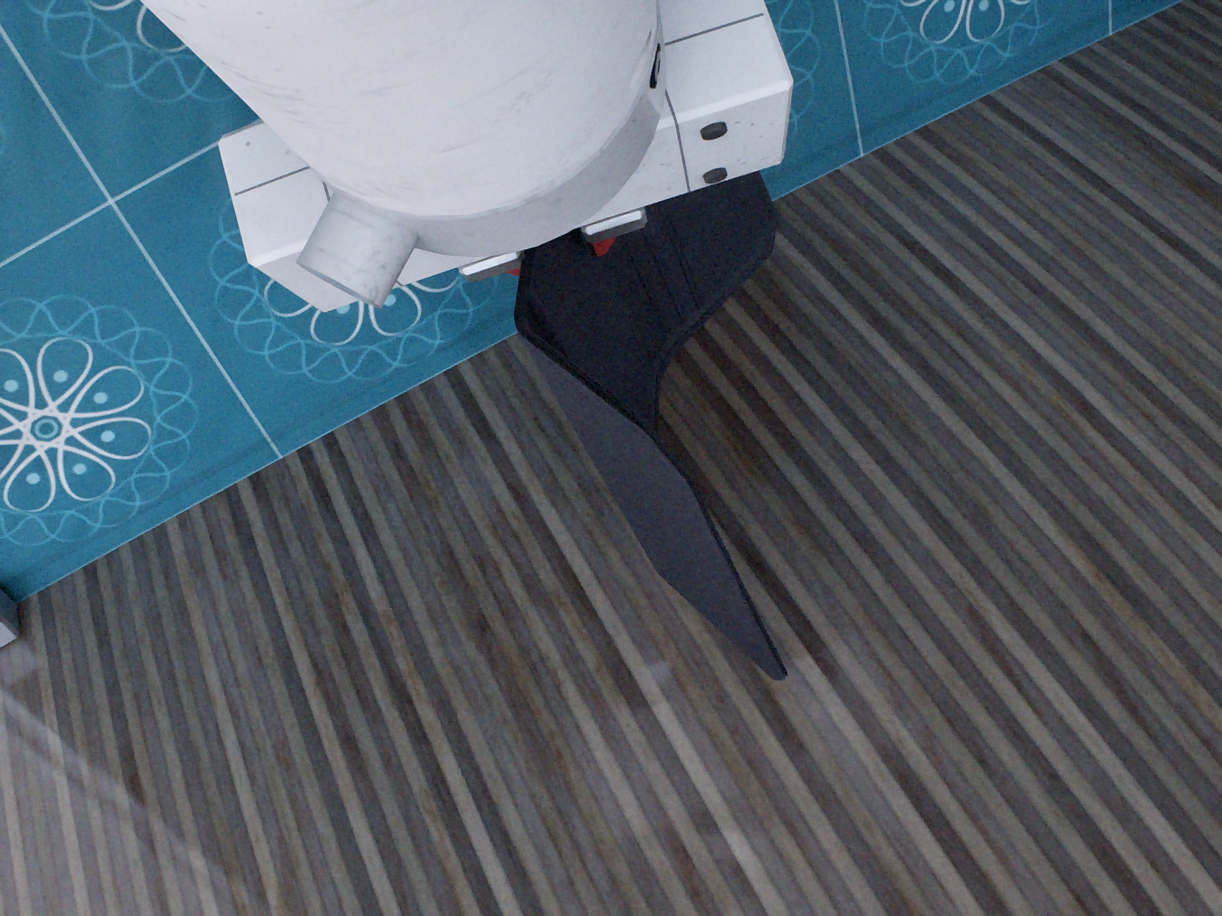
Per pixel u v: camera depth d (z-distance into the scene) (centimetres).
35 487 44.0
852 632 35.6
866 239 45.0
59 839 39.6
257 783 38.7
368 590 42.0
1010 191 44.3
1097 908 28.7
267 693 40.7
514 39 16.6
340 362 45.5
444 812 36.1
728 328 44.3
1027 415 38.2
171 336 42.2
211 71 36.7
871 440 39.5
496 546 41.5
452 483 43.8
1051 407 38.0
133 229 39.1
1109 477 35.9
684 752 34.9
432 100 17.4
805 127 46.0
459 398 46.3
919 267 43.3
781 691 35.2
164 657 43.0
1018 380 39.1
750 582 37.7
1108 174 43.3
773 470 39.9
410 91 16.9
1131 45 47.3
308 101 17.3
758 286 45.1
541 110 19.2
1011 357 39.7
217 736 40.2
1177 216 41.1
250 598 43.5
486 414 45.4
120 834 39.0
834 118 46.2
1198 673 31.4
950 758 32.4
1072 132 45.2
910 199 45.6
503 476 43.3
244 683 41.2
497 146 19.7
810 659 35.5
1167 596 33.0
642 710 36.2
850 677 34.7
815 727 34.2
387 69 16.1
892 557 36.6
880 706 33.9
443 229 23.6
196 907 36.6
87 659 44.1
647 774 34.9
